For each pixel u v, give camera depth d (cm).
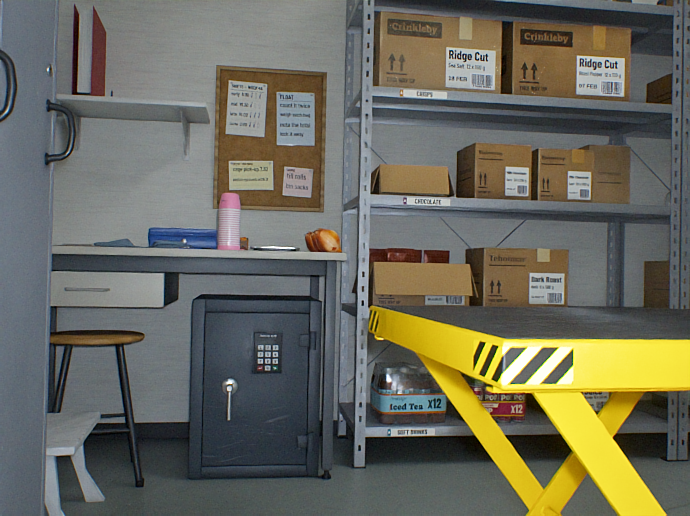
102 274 213.6
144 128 272.3
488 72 251.2
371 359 284.7
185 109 251.1
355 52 285.3
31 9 104.8
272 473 222.5
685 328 63.8
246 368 221.7
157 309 272.1
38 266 111.5
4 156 94.7
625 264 302.1
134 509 191.4
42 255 113.5
